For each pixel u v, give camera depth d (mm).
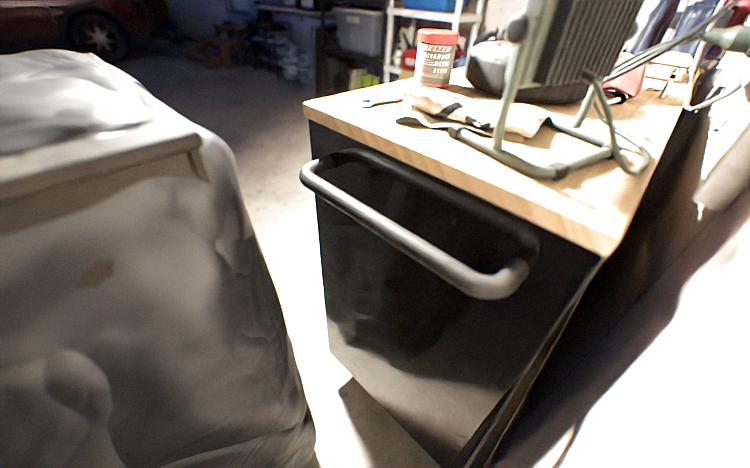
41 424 275
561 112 531
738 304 175
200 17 5936
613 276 713
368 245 556
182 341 328
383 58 2817
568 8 270
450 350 515
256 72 4542
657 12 1101
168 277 299
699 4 953
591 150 405
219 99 3481
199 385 372
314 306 1328
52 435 285
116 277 274
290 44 4030
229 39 4839
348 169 501
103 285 269
